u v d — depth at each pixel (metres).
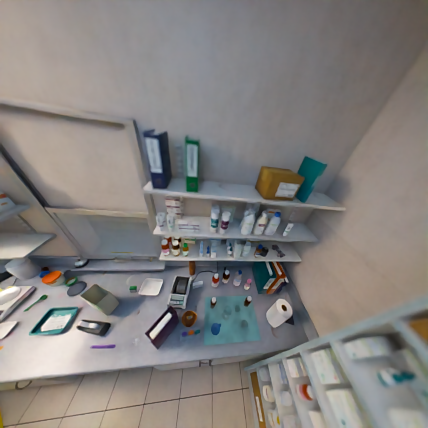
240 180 0.777
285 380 0.815
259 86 0.534
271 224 0.779
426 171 0.481
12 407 0.997
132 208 0.826
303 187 0.687
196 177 0.560
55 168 0.649
